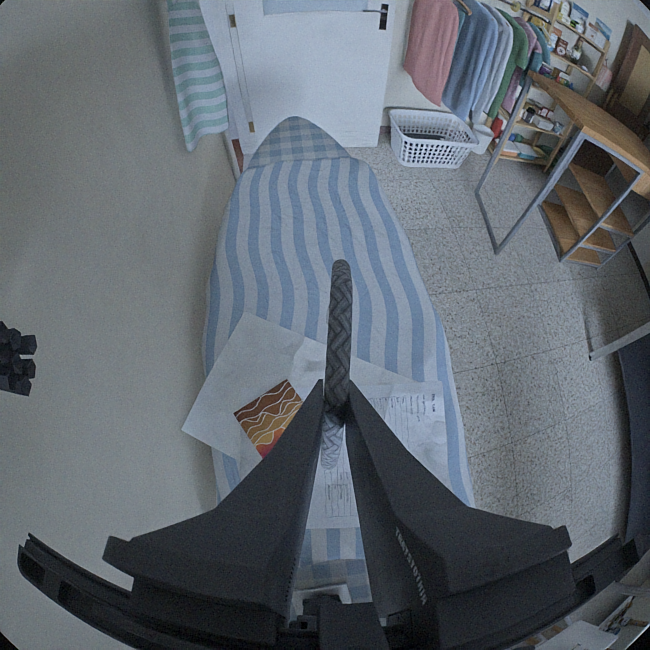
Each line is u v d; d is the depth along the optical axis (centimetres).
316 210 55.8
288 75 130.9
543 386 128.1
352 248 52.6
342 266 11.8
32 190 14.5
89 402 21.8
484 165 185.9
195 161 59.0
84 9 9.8
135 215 33.9
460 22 76.8
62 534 12.1
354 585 32.7
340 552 34.9
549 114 150.3
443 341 46.4
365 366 45.1
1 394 11.1
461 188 175.0
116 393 26.7
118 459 24.1
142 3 20.4
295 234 53.8
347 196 57.1
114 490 21.6
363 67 128.4
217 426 41.3
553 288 148.8
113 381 26.6
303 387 44.0
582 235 134.1
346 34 107.4
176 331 45.7
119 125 27.0
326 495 38.2
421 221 163.6
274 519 5.0
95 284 25.2
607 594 59.3
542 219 168.7
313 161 61.1
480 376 131.4
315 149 63.0
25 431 12.7
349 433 9.3
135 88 28.6
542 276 151.7
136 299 33.9
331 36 108.5
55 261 18.7
